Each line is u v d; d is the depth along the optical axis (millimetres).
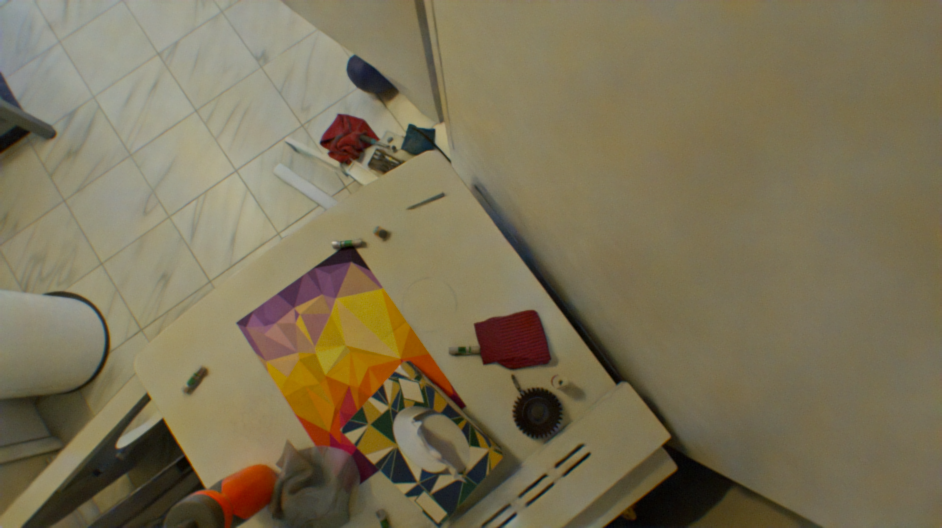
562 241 772
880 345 298
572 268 822
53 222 2008
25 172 2042
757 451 598
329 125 2043
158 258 1977
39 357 1624
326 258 974
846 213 259
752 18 236
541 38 428
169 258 1976
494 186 943
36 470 1729
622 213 511
